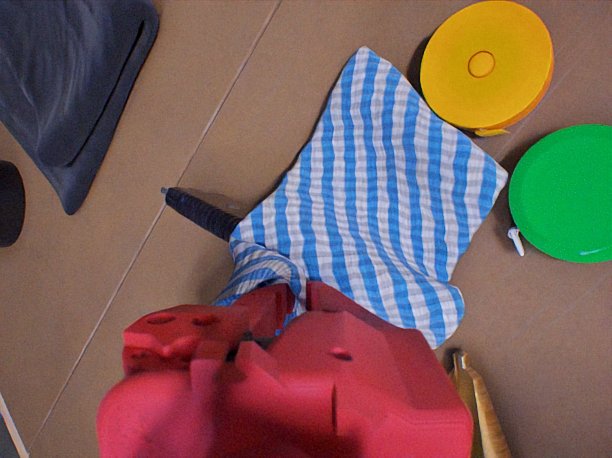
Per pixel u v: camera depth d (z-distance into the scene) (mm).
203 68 274
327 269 178
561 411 170
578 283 167
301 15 234
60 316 367
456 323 171
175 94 288
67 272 360
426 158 180
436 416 75
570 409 169
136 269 311
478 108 173
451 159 174
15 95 379
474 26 174
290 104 238
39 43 349
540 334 174
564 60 169
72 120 305
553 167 160
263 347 97
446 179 177
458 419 74
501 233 182
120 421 72
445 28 180
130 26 280
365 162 205
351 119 203
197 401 71
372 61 199
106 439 73
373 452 75
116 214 323
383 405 73
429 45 184
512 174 170
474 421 172
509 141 180
